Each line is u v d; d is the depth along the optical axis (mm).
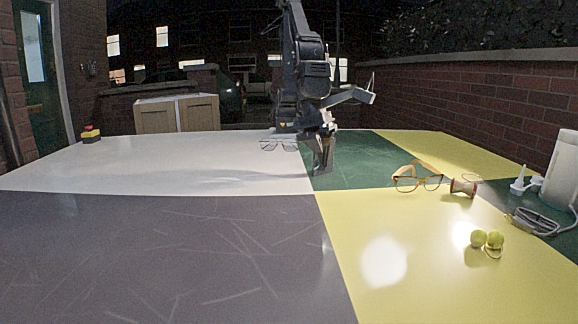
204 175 571
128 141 908
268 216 405
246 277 270
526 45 982
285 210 424
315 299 239
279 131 931
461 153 756
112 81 2792
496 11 1186
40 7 1381
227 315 215
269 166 632
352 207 431
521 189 427
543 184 401
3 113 603
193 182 530
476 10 1365
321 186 518
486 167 618
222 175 572
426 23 2011
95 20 1997
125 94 2313
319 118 503
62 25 1630
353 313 218
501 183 503
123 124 2427
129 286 233
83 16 1797
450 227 350
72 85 1855
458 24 1597
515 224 325
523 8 976
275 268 287
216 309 221
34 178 509
